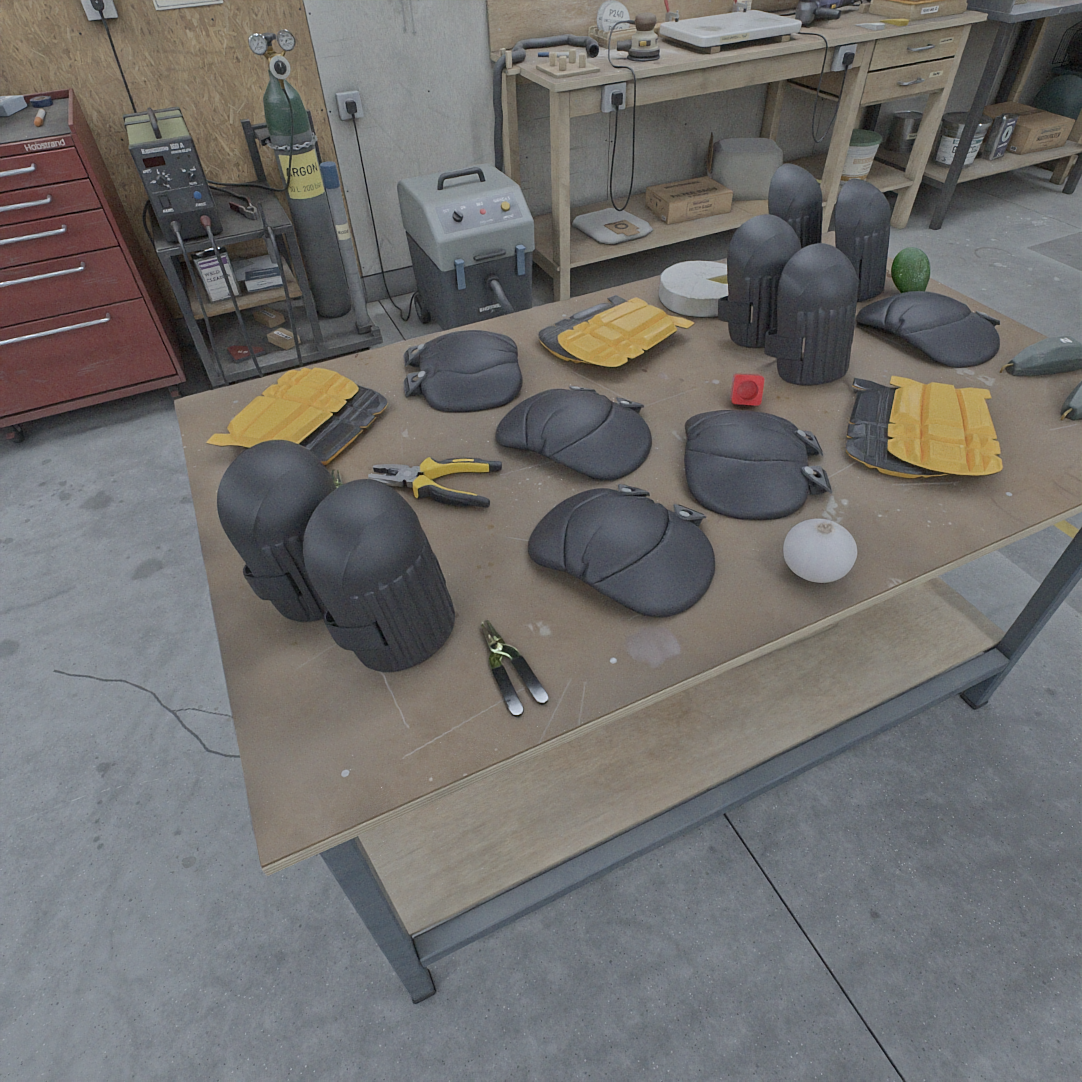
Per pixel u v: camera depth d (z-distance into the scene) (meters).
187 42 2.378
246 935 1.386
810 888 1.411
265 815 0.727
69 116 2.058
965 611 1.615
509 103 2.860
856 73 2.924
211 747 1.676
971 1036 1.233
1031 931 1.344
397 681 0.836
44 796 1.604
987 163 3.561
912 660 1.527
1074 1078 1.188
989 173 3.478
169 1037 1.273
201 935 1.389
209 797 1.589
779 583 0.921
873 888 1.407
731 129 3.436
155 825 1.548
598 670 0.837
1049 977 1.291
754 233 1.241
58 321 2.295
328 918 1.403
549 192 3.248
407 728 0.792
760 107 3.427
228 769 1.635
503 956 1.345
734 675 1.516
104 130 2.433
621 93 2.498
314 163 2.479
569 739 0.796
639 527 0.915
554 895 1.241
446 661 0.854
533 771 1.379
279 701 0.822
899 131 3.652
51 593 2.039
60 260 2.192
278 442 0.855
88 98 2.362
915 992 1.281
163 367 2.526
